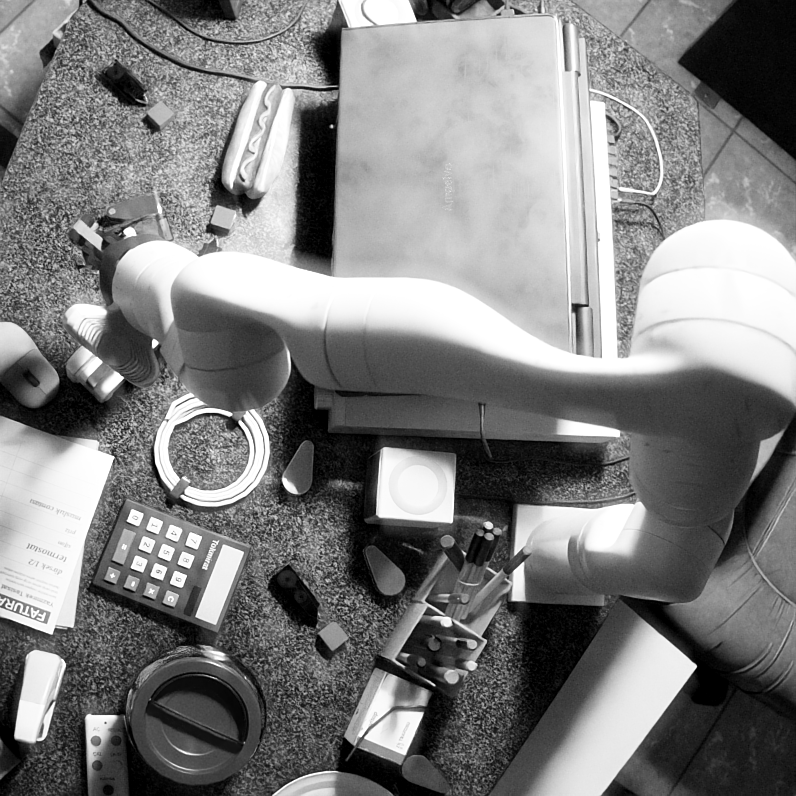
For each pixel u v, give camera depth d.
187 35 1.240
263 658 1.118
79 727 1.060
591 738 1.499
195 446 1.147
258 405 0.675
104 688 1.075
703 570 0.880
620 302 1.290
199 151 1.214
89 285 1.156
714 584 1.533
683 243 0.527
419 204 1.075
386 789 1.104
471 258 1.054
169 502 1.129
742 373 0.488
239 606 1.123
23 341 1.097
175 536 1.107
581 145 1.064
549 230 1.045
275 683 1.115
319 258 1.219
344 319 0.603
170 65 1.228
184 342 0.660
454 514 1.194
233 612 1.121
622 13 2.247
